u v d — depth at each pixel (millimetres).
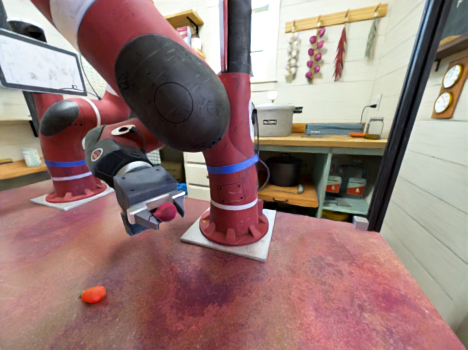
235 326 272
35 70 581
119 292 328
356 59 1345
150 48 179
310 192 1364
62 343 254
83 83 723
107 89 724
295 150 1164
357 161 1277
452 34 684
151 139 401
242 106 388
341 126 1302
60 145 626
